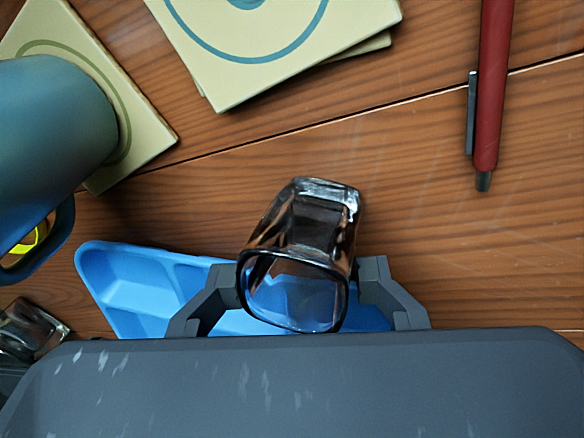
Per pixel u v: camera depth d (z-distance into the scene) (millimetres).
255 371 126
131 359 134
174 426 115
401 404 113
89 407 122
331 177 194
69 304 379
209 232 248
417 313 145
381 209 197
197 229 249
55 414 121
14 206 146
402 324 142
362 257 173
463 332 129
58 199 175
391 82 156
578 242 176
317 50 147
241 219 232
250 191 216
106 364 133
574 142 150
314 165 192
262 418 114
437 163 172
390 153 176
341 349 128
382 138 173
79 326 406
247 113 185
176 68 181
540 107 146
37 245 213
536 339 123
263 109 181
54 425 119
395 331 133
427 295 226
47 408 123
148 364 132
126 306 301
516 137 155
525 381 114
